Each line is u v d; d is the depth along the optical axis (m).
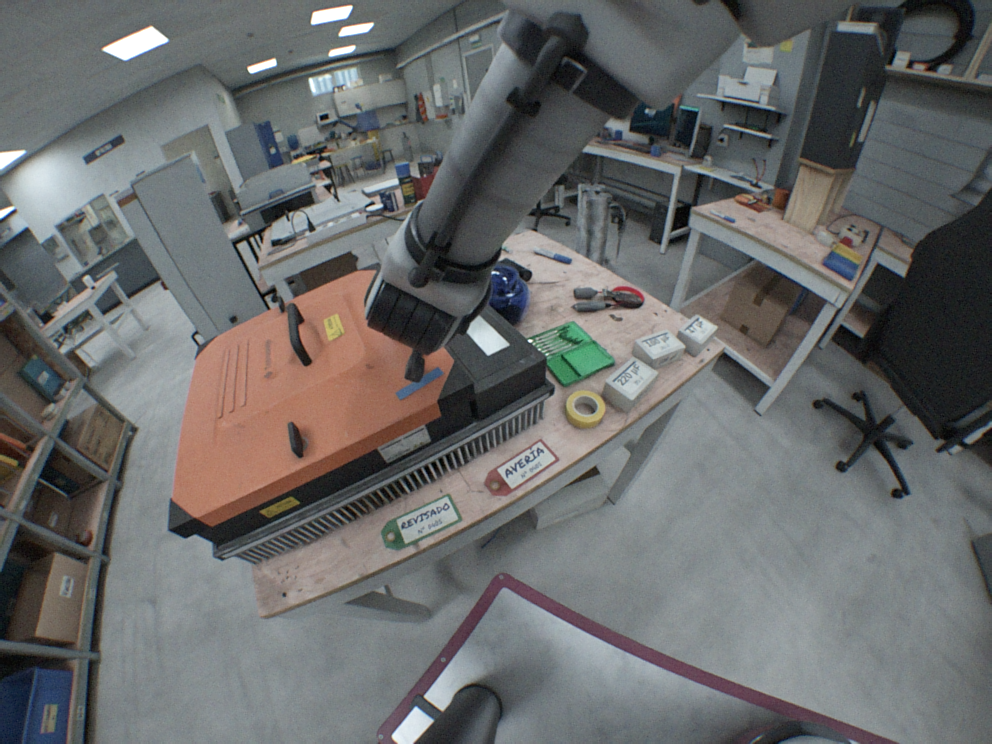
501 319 0.468
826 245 0.888
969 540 0.472
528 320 0.673
